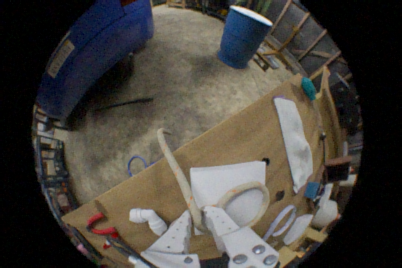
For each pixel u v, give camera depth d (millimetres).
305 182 125
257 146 140
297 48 783
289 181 132
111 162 853
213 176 99
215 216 67
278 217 112
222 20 1411
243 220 90
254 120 146
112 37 308
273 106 153
